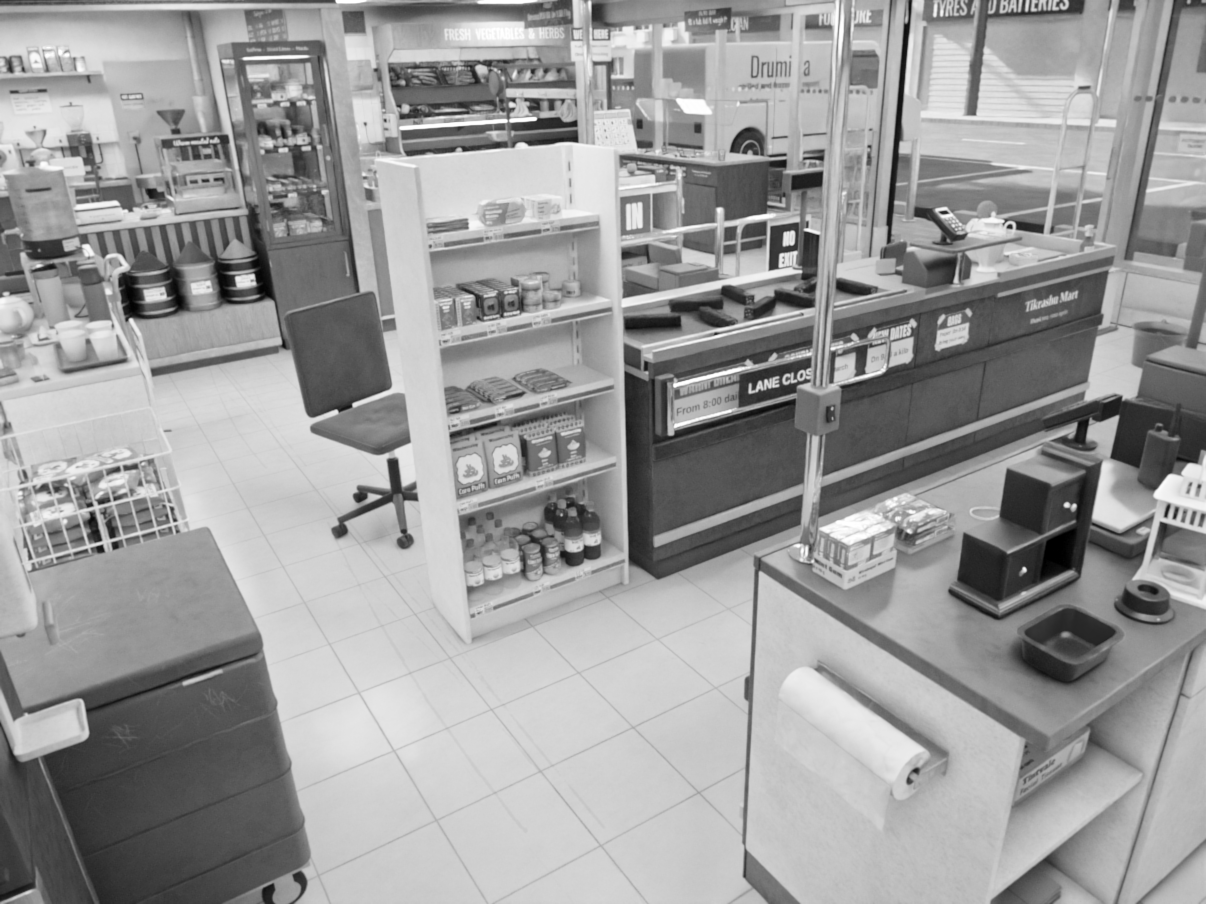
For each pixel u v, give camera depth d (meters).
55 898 1.212
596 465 2.974
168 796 1.698
